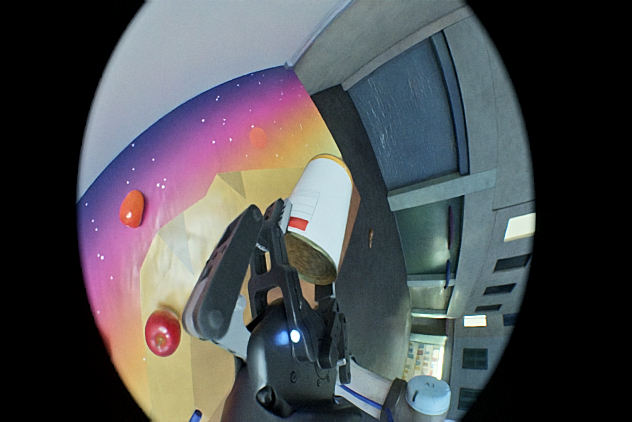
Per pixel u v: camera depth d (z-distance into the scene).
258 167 0.402
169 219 0.225
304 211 0.117
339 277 1.834
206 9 0.119
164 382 0.131
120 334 0.096
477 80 1.136
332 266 0.115
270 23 0.261
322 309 0.125
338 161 0.165
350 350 1.836
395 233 4.396
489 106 1.168
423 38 1.438
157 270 0.190
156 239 0.199
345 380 0.081
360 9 0.476
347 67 1.765
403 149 3.231
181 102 0.247
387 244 3.544
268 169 0.426
